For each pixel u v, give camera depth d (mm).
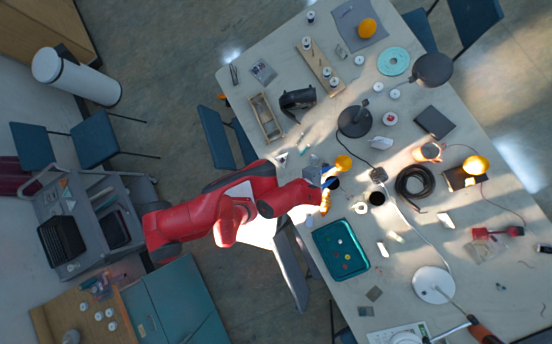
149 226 712
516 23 1605
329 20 1169
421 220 1031
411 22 1331
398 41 1089
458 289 987
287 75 1207
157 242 696
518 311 936
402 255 1042
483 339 939
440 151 943
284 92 1054
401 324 1030
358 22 1133
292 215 1166
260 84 1239
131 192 2103
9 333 1181
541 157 1538
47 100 2081
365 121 1084
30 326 1260
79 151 1859
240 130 1545
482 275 969
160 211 736
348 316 1083
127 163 2311
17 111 1792
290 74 1203
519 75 1587
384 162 1078
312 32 1186
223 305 2006
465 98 1656
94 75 2085
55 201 1497
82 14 2544
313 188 680
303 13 1202
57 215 1370
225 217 995
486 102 1625
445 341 989
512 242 951
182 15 2243
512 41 1606
